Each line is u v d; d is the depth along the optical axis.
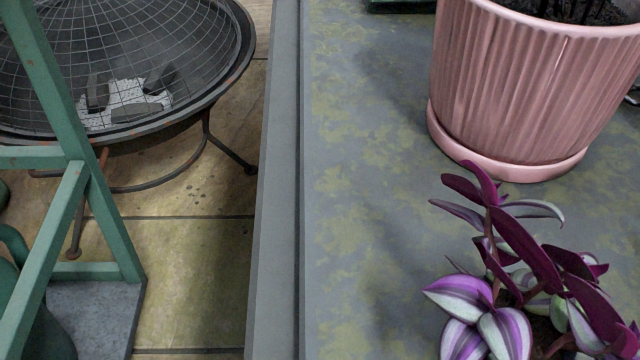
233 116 1.314
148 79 1.019
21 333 0.453
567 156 0.366
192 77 1.044
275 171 0.408
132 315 0.757
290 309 0.323
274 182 0.399
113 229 0.694
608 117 0.344
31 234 1.045
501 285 0.248
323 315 0.303
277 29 0.558
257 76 1.437
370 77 0.471
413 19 0.546
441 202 0.261
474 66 0.325
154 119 0.774
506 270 0.326
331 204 0.363
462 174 0.386
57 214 0.536
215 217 1.089
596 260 0.232
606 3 0.353
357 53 0.498
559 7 0.353
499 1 0.352
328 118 0.429
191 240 1.040
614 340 0.205
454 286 0.222
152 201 1.111
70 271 0.776
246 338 0.315
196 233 1.053
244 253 1.020
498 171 0.373
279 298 0.329
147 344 0.884
